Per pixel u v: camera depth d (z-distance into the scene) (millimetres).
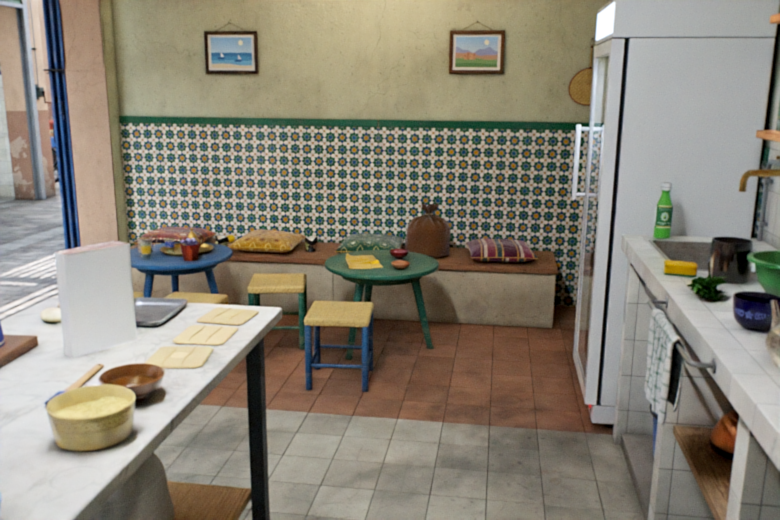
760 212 2795
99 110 5004
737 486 1543
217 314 1915
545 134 4745
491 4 4625
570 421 3272
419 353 4085
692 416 2214
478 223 4939
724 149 2858
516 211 4883
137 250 4330
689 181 2904
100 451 1215
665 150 2891
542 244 4907
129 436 1268
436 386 3641
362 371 3547
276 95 4956
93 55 4926
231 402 3439
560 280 4944
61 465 1170
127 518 1714
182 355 1624
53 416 1200
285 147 5017
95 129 5039
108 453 1209
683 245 2803
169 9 4932
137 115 5131
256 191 5118
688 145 2874
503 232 4928
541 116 4733
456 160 4866
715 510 1784
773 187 2748
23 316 1911
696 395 2198
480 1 4631
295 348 4149
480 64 4711
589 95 4653
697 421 2215
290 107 4960
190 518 1949
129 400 1297
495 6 4624
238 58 4932
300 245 5024
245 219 5176
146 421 1324
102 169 5098
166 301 2017
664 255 2559
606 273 3045
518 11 4611
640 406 3015
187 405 1406
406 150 4900
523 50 4659
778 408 1350
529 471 2846
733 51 2775
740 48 2769
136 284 4872
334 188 5031
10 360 1593
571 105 4691
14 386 1472
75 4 4865
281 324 4560
